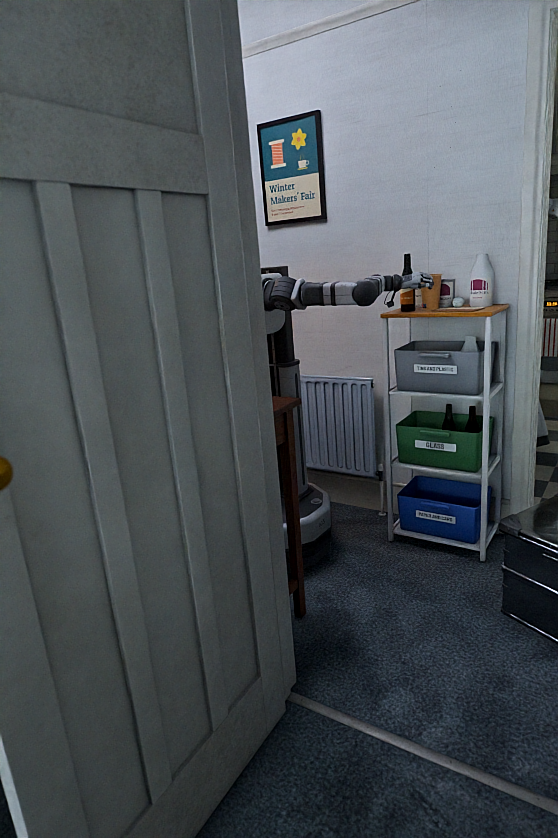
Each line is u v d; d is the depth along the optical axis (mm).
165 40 1020
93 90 895
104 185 916
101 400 945
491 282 2162
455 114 2158
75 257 879
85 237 904
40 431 861
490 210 2185
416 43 2164
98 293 935
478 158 2157
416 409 2585
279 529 1570
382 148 2343
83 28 871
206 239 1162
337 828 1280
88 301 907
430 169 2263
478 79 2084
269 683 1514
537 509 1956
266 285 2047
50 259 842
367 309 2580
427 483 2617
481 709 1573
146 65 986
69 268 871
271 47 2476
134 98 969
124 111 952
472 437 2187
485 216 2200
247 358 1305
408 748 1466
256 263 1371
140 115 983
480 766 1402
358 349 2661
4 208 784
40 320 846
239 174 1268
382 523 2691
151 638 1113
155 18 996
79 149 869
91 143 887
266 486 1474
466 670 1721
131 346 1007
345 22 2278
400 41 2192
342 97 2374
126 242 979
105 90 915
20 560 836
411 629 1927
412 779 1383
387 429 2360
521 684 1649
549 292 3741
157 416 1079
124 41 941
